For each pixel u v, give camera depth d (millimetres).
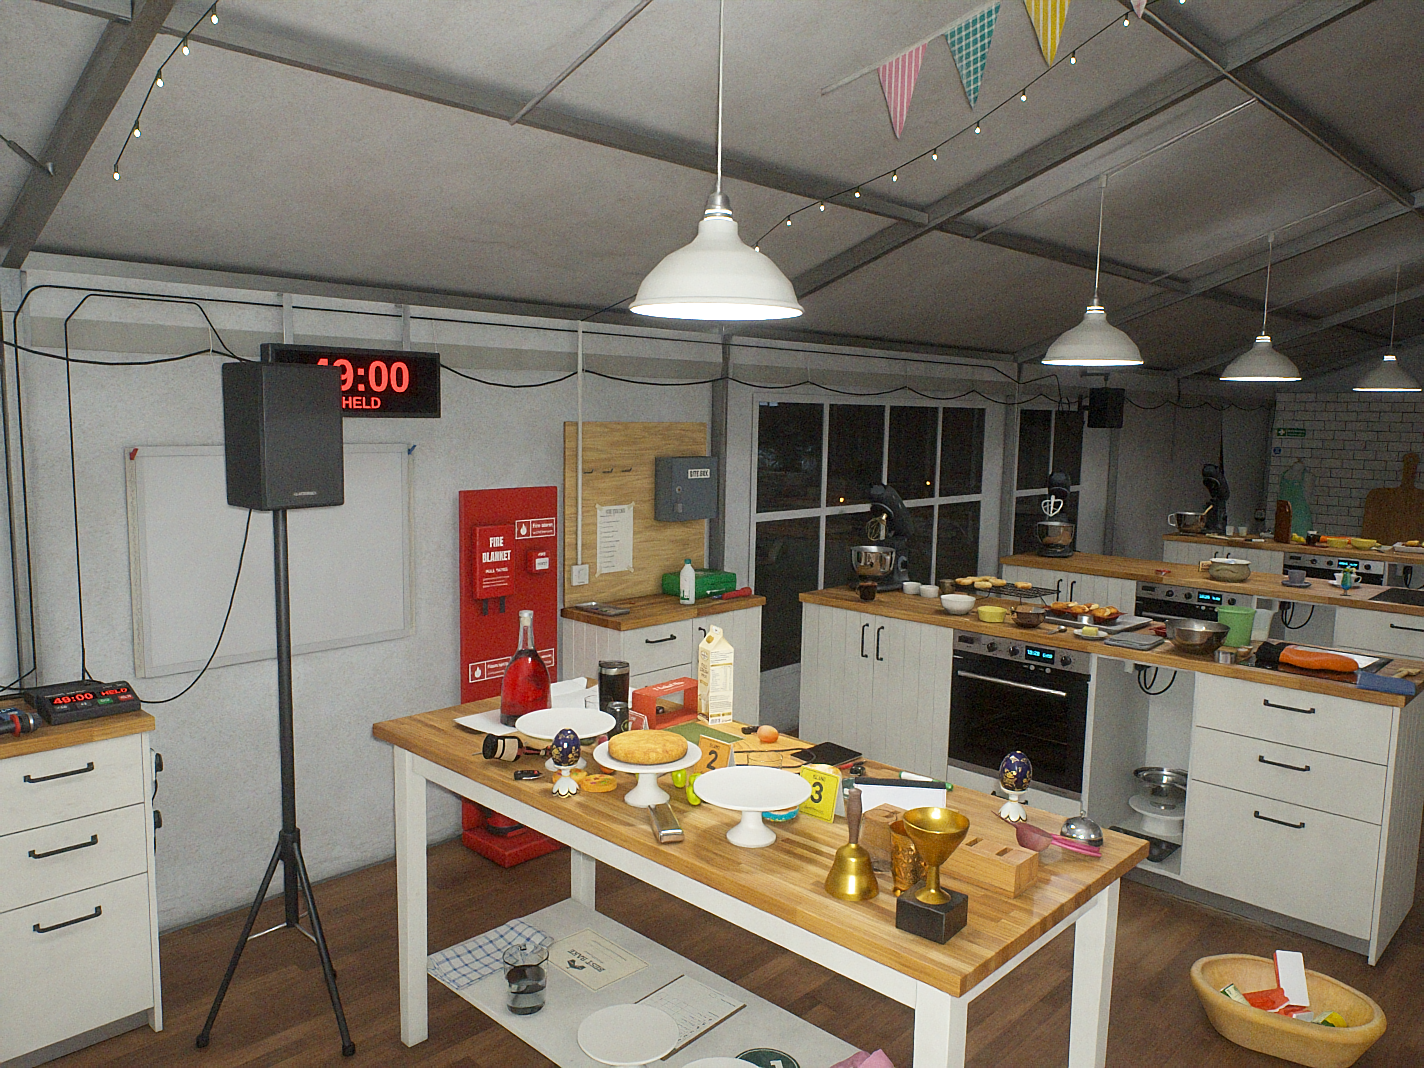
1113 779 4286
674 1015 2716
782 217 4073
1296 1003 3060
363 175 3063
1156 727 4481
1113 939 2169
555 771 2458
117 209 2960
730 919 2035
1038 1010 3163
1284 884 3625
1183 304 7025
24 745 2645
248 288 3496
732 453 5351
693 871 2012
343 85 2637
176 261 3343
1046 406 7794
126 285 3196
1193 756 3806
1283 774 3602
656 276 2259
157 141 2687
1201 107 3931
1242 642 3989
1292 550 7236
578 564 4535
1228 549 7537
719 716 2890
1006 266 5329
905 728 4660
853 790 1886
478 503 4133
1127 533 8982
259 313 3489
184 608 3472
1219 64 3455
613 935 3129
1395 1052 2987
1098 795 4189
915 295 5436
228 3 2261
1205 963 3187
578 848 2351
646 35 2694
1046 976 3356
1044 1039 3017
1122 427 8694
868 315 5618
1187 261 5994
